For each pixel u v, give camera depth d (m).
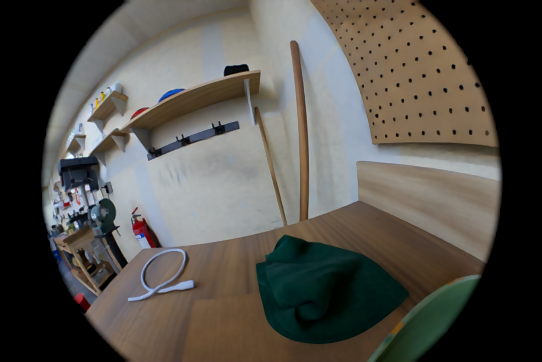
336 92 0.294
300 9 0.208
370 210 0.245
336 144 0.382
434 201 0.100
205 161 0.875
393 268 0.100
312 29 0.234
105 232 0.436
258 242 0.251
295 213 1.022
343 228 0.223
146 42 0.522
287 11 0.266
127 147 0.738
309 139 0.569
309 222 0.281
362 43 0.124
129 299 0.079
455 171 0.066
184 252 0.232
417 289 0.055
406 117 0.124
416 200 0.137
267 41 0.616
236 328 0.081
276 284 0.113
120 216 0.807
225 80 0.570
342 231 0.216
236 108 0.844
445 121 0.060
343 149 0.354
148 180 0.822
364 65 0.152
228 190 0.929
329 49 0.231
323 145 0.465
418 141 0.114
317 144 0.509
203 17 0.591
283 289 0.103
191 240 0.950
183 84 0.745
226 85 0.624
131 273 0.145
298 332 0.065
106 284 0.540
